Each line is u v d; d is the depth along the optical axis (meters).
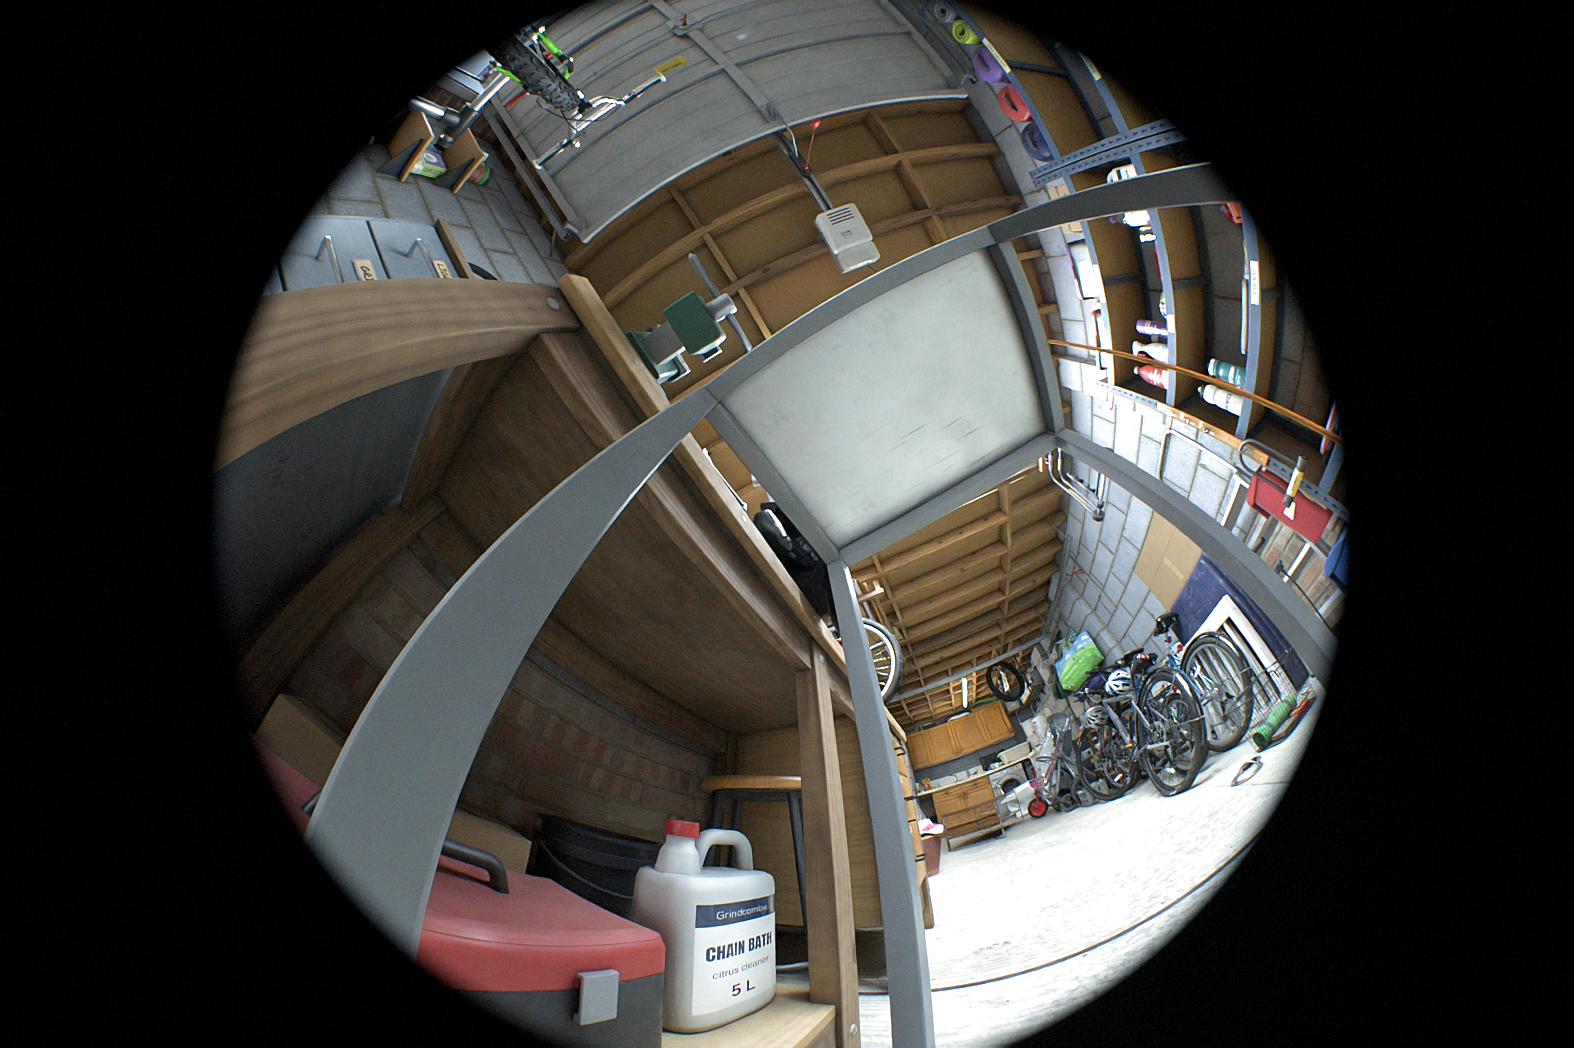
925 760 4.255
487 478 0.383
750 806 0.741
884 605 2.757
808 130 0.757
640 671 0.711
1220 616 0.477
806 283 1.416
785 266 1.273
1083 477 1.770
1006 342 0.283
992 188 0.880
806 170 0.816
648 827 0.537
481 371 0.237
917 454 0.380
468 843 0.119
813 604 0.603
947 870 1.092
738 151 0.823
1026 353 0.287
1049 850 0.675
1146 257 0.401
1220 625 0.471
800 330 0.275
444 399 0.223
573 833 0.254
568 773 0.464
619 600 0.546
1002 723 3.994
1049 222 0.118
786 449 0.378
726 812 0.718
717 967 0.105
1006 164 0.682
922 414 0.348
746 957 0.130
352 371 0.051
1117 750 0.787
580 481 0.103
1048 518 2.329
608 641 0.634
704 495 0.405
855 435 0.367
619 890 0.215
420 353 0.098
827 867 0.254
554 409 0.333
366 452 0.171
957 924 0.367
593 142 0.555
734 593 0.420
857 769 0.716
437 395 0.252
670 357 0.374
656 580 0.513
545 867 0.197
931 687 3.328
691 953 0.112
